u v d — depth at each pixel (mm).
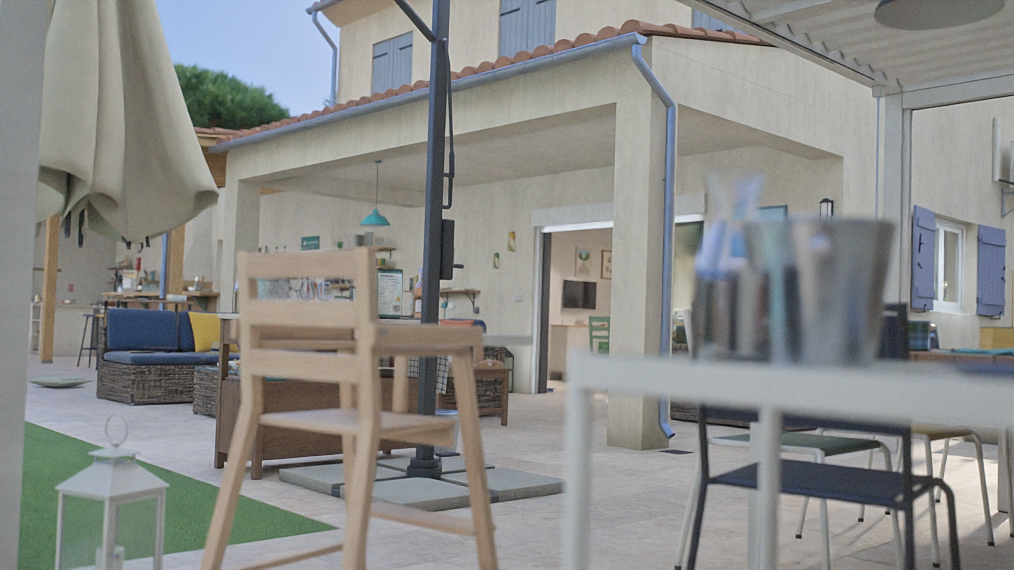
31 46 2483
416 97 7521
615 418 6087
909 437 1890
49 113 2854
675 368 1000
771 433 1408
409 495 3827
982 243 9958
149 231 3259
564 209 10191
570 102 6542
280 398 4465
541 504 4011
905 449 1895
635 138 6084
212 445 5491
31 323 16156
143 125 3353
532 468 5023
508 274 10884
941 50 5462
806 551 3295
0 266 2428
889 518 3950
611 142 8548
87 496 2360
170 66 3334
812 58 5586
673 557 3146
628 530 3547
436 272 4388
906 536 1896
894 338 1883
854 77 5963
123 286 12943
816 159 8007
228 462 1976
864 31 5177
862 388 844
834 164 7906
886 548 3382
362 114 8149
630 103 6131
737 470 2263
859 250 1129
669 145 6025
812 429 7619
